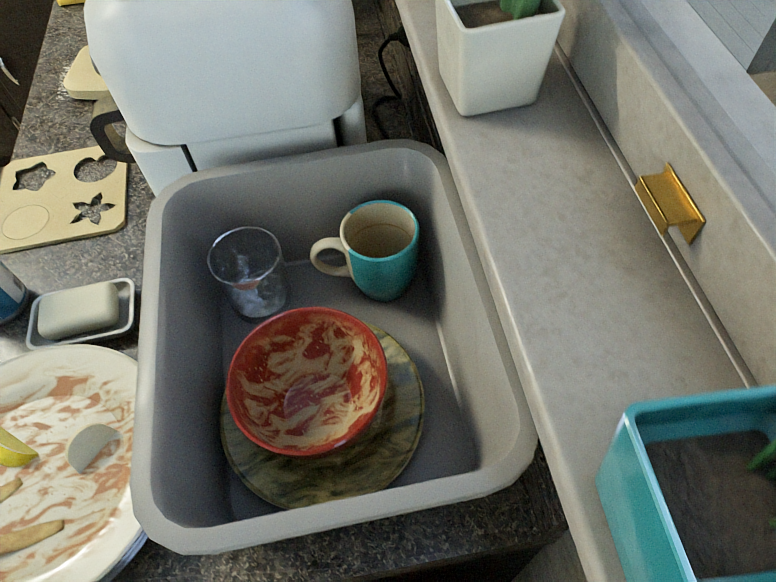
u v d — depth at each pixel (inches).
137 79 21.89
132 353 26.41
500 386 19.25
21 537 21.02
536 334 13.22
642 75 14.47
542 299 13.75
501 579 31.18
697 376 12.49
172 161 25.21
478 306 20.57
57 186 32.29
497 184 15.90
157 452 17.99
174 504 18.00
